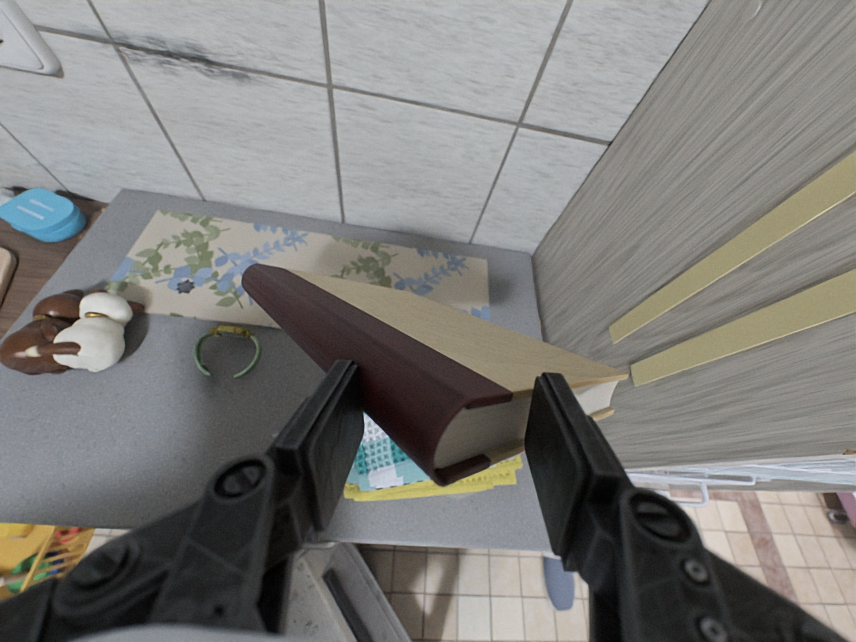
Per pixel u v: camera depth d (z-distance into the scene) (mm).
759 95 195
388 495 295
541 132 338
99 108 342
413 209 441
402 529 291
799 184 169
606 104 309
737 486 452
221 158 388
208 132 359
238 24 271
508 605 942
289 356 352
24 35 276
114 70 308
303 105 327
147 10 266
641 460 248
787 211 172
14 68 312
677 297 233
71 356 278
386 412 87
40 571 722
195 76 309
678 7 245
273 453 73
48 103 341
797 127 173
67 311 304
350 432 94
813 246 160
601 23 256
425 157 371
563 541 70
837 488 353
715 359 201
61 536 767
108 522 260
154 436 295
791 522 1199
